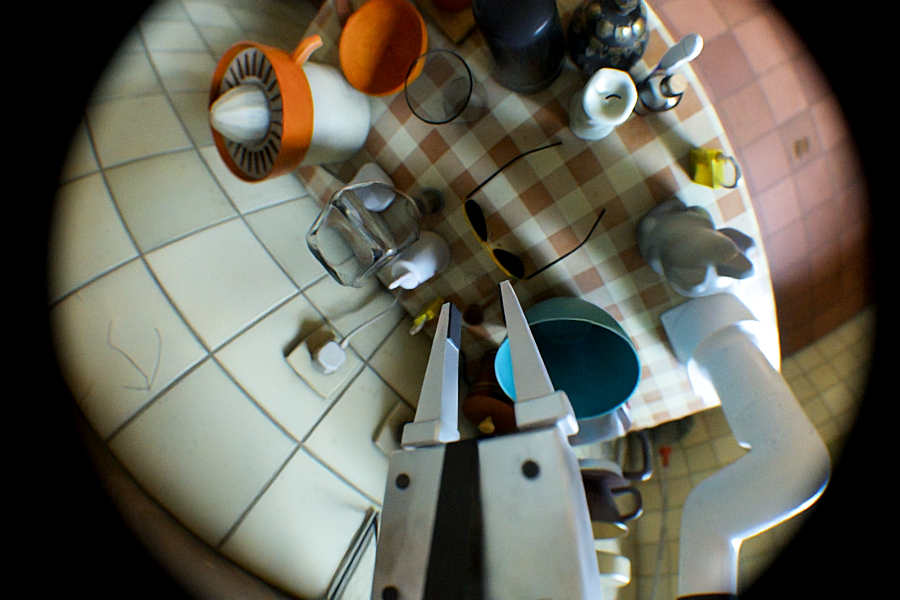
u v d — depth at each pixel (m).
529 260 0.380
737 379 0.218
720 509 0.159
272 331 0.306
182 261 0.246
